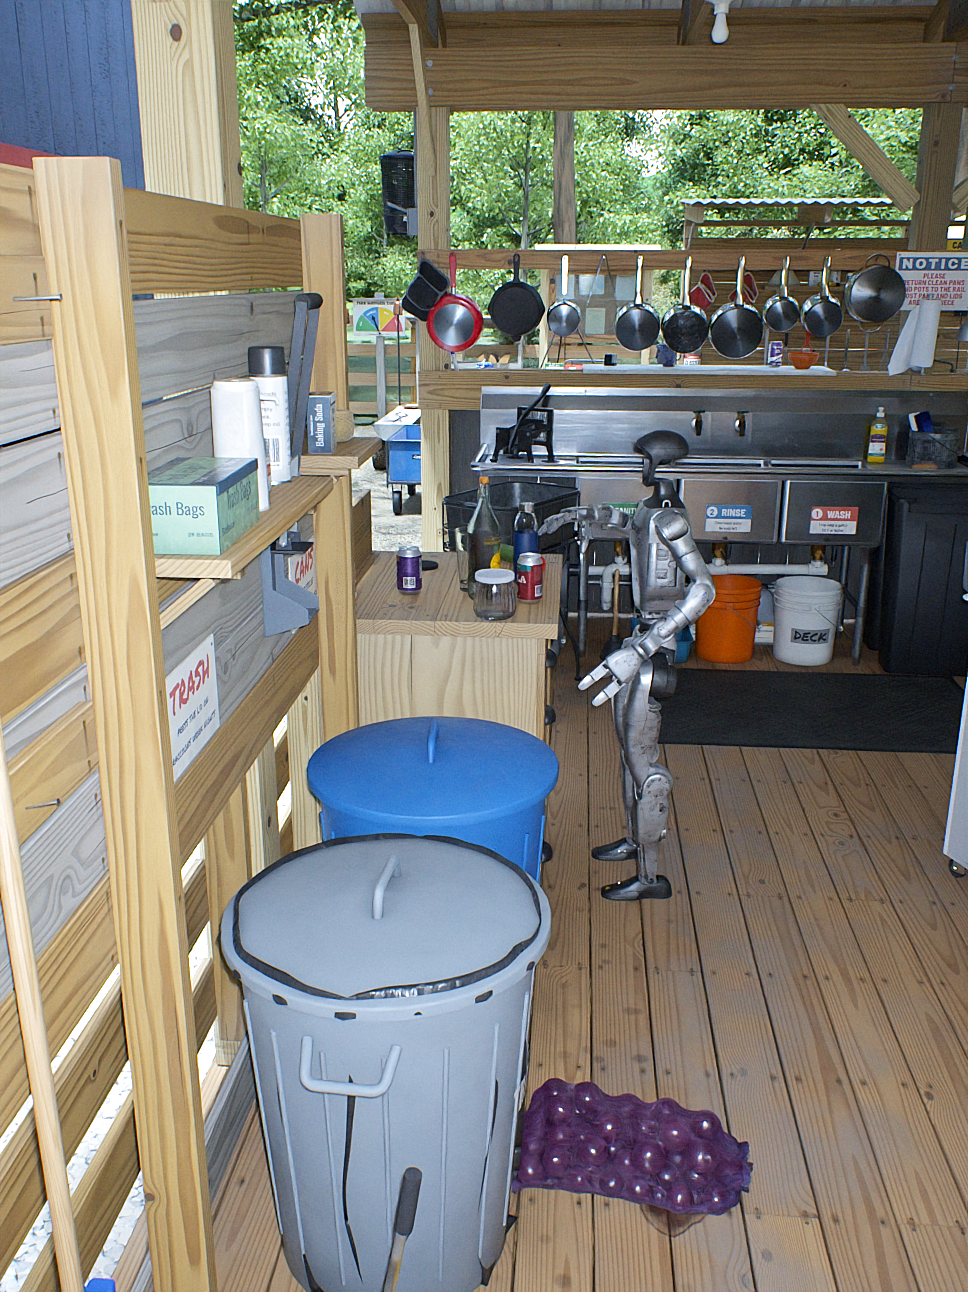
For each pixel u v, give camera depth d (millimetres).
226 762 2102
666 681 3138
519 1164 2094
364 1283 1955
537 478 5918
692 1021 2807
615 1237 2178
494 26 5581
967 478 4983
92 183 1302
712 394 5568
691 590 3022
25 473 1307
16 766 1268
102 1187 1939
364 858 2106
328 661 2842
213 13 1990
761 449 5580
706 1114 2336
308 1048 1767
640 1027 2784
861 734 4545
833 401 5521
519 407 5521
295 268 2508
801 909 3303
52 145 4277
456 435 5884
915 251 5306
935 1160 2369
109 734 1509
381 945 1833
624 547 5188
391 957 1806
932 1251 2149
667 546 3016
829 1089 2575
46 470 1358
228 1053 2628
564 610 5400
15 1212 1630
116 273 1330
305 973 1781
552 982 2960
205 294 2121
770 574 5973
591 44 5610
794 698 4929
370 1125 1825
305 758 3133
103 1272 2100
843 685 5086
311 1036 1786
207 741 1988
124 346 1355
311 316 2239
